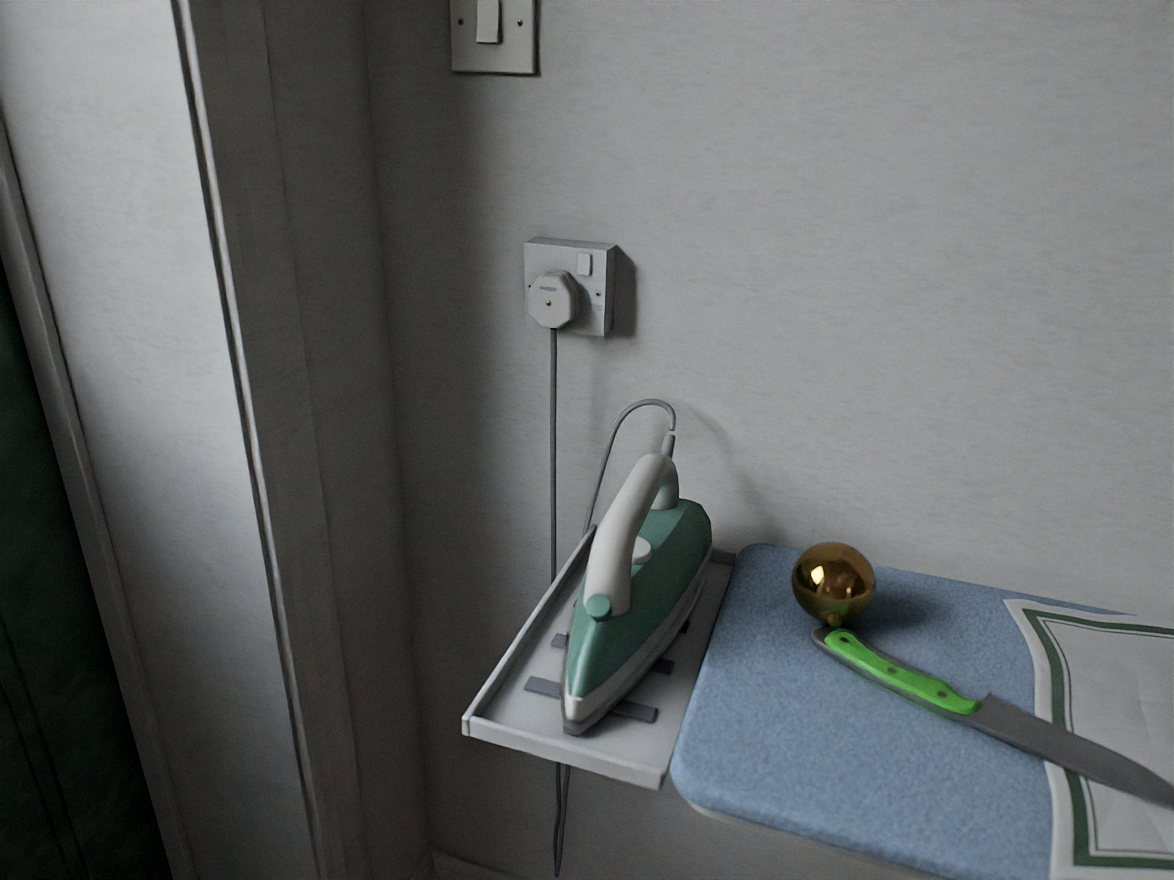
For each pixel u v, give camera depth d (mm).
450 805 1240
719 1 696
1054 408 737
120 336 735
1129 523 755
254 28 641
